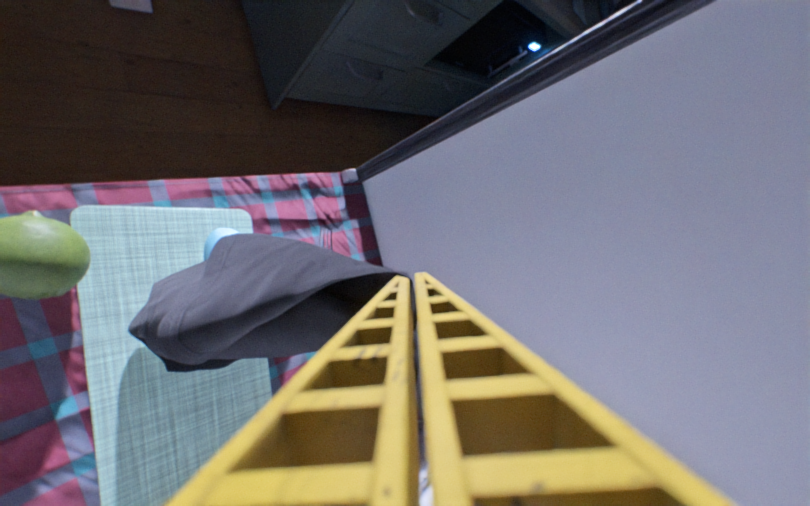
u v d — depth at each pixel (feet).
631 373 0.934
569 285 1.006
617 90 0.799
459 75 4.481
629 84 0.779
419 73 4.084
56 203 0.906
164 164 3.225
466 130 1.146
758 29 0.616
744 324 0.730
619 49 0.768
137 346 0.994
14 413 0.818
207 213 1.164
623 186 0.838
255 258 0.570
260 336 0.544
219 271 0.613
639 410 0.942
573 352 1.050
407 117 5.876
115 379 0.952
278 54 3.589
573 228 0.956
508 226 1.114
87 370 0.913
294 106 4.298
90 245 0.943
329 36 2.943
